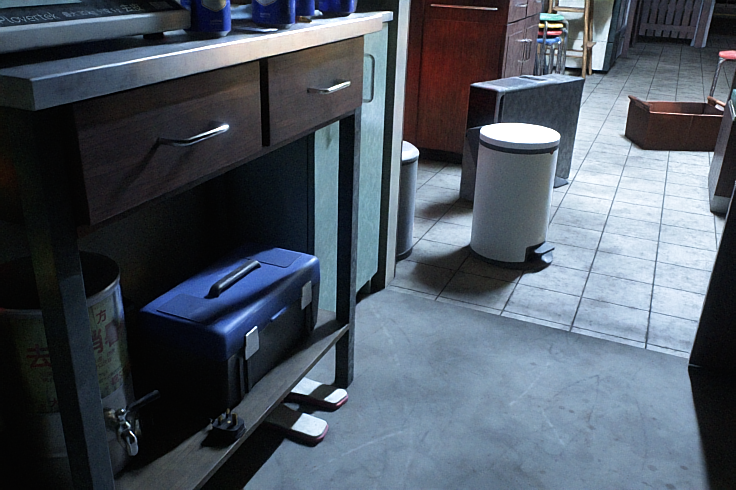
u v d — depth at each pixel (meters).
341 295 1.539
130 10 0.802
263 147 1.068
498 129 2.241
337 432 1.482
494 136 2.176
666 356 1.808
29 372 0.962
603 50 5.973
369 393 1.615
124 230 1.382
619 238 2.554
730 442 1.494
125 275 1.411
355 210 1.463
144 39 0.886
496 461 1.414
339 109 1.253
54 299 0.747
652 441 1.488
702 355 1.733
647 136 3.712
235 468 1.370
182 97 0.837
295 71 1.078
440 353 1.786
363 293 2.081
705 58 7.284
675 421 1.555
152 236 1.466
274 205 1.617
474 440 1.472
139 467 1.111
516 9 3.146
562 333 1.900
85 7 0.755
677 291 2.163
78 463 0.843
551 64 4.560
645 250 2.458
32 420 0.998
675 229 2.658
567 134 3.036
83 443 0.823
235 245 1.711
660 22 8.259
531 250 2.271
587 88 5.413
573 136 3.076
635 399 1.628
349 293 1.528
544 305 2.048
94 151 0.722
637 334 1.908
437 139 3.366
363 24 1.249
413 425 1.512
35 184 0.693
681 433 1.517
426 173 3.219
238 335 1.222
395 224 2.093
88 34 0.739
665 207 2.888
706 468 1.415
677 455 1.449
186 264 1.598
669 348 1.845
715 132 3.698
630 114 3.925
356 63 1.282
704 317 1.697
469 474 1.376
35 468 1.038
